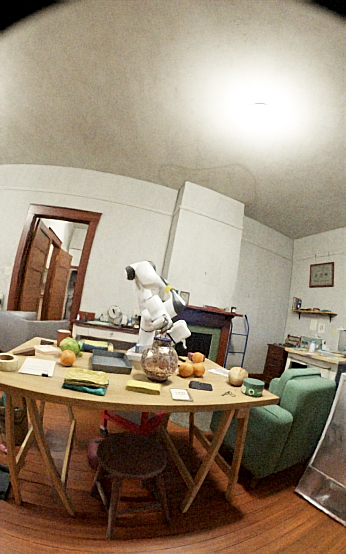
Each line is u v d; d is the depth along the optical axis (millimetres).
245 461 1034
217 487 983
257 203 2824
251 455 1005
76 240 5031
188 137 1708
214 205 2753
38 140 1552
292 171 1872
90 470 937
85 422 1462
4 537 212
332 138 1141
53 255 3988
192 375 1021
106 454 650
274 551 437
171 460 1228
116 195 2569
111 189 2535
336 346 2628
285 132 1324
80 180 2360
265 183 2274
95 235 2519
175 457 1012
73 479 810
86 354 1020
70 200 2345
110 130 1609
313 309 3029
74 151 1924
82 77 797
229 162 2030
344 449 720
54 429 1218
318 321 3038
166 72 862
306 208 2544
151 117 1433
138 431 1235
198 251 2701
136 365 1025
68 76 735
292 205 2594
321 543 394
